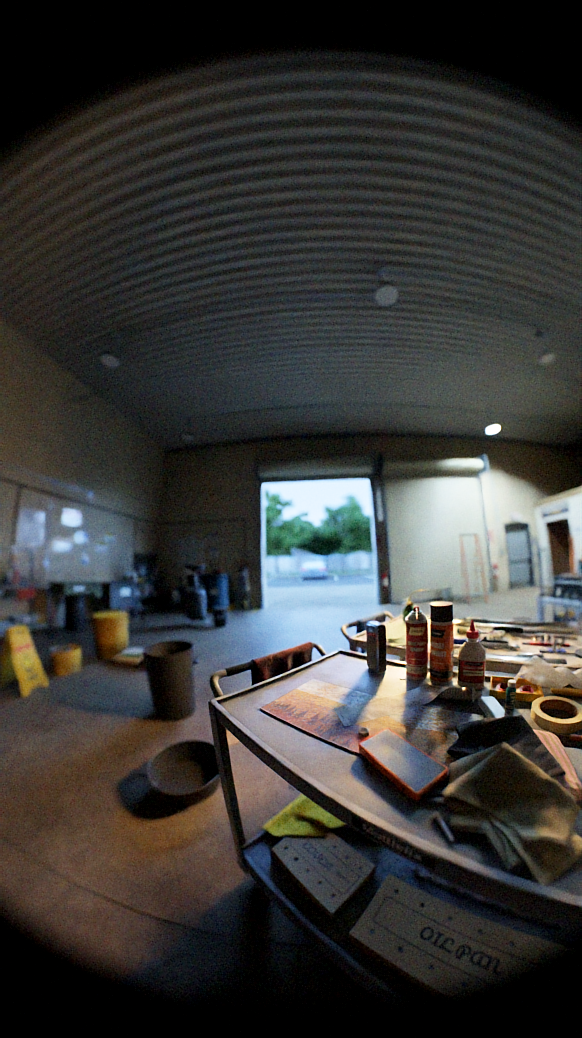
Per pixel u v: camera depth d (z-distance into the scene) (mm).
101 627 2310
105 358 2736
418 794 226
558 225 1148
